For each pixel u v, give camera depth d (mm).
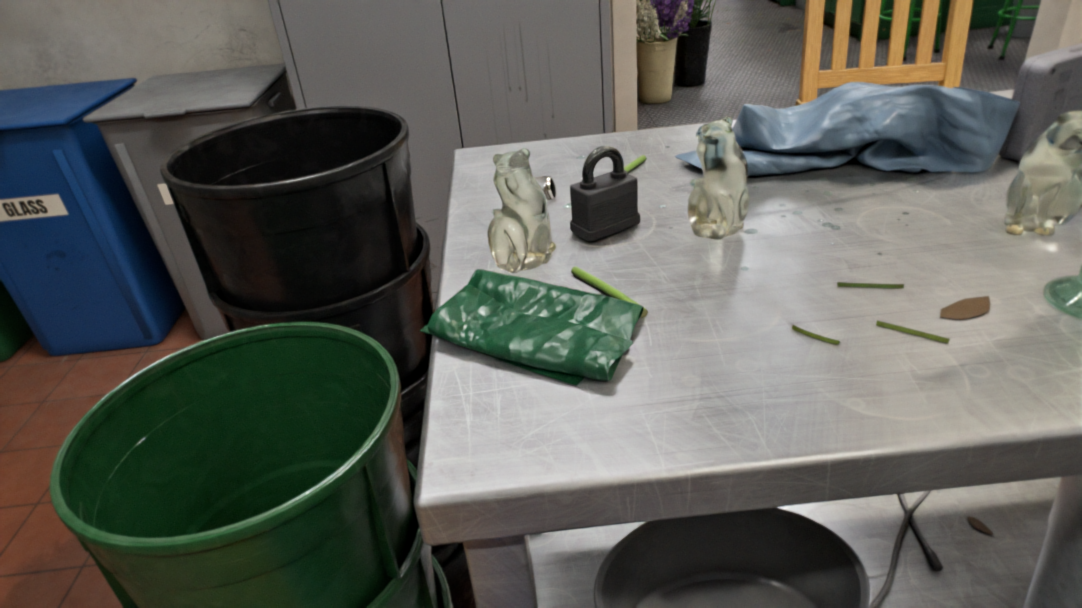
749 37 5019
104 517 548
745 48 4757
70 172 1857
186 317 2310
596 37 1822
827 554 986
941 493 1193
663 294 563
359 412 672
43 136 1804
